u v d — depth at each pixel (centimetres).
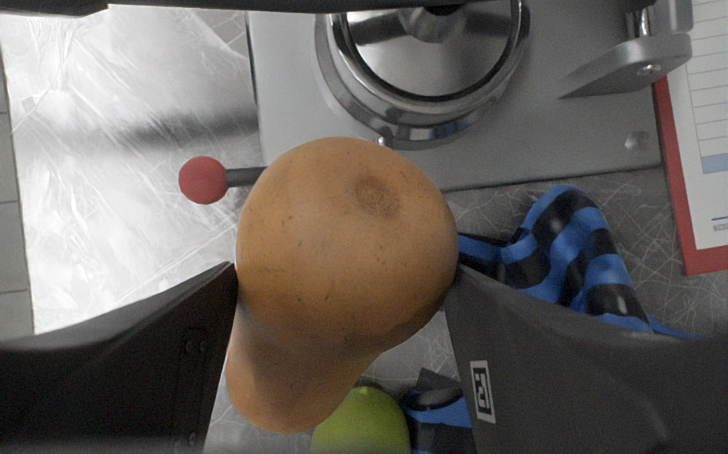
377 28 27.0
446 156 32.6
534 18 33.6
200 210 32.1
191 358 10.7
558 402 7.6
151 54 32.1
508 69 27.8
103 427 7.0
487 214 34.0
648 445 5.5
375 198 11.4
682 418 5.1
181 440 10.3
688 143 35.3
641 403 5.6
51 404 5.8
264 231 10.9
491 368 10.6
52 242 31.1
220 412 31.7
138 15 32.1
